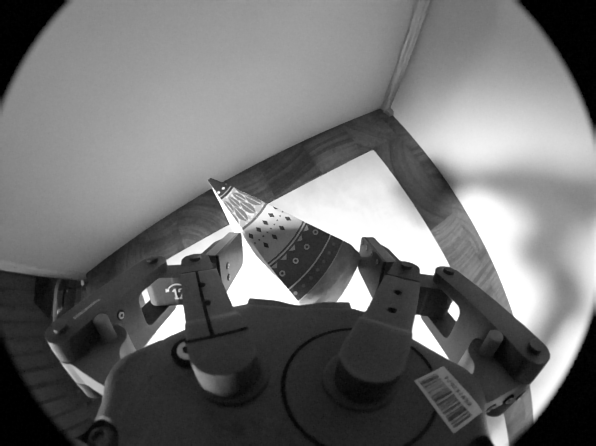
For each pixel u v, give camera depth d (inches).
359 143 21.11
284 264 4.03
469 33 8.02
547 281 9.60
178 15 6.10
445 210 18.48
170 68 8.45
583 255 5.73
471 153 14.46
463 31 8.32
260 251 4.07
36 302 28.64
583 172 4.82
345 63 13.91
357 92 17.95
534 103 6.68
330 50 12.20
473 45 8.44
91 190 11.52
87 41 4.38
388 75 17.14
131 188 14.22
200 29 7.36
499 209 13.73
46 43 2.86
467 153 14.91
